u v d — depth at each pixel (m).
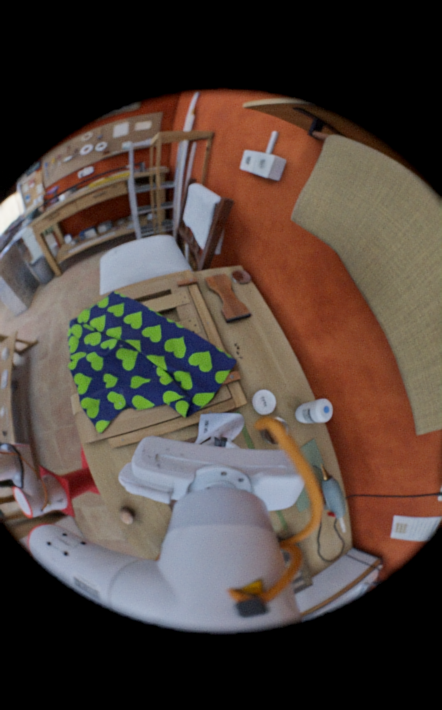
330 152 0.056
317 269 0.343
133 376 0.387
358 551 0.197
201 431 0.379
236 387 0.413
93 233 1.161
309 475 0.055
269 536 0.062
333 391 0.420
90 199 0.695
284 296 0.502
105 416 0.333
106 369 0.374
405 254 0.074
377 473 0.265
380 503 0.223
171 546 0.052
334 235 0.160
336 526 0.298
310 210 0.158
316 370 0.470
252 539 0.056
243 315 0.495
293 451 0.061
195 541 0.054
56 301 1.103
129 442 0.327
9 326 0.878
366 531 0.230
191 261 1.277
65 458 0.709
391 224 0.070
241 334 0.491
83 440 0.300
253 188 0.373
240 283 0.562
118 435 0.344
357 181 0.068
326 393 0.449
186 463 0.158
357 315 0.287
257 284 0.617
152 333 0.422
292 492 0.131
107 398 0.354
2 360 0.531
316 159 0.138
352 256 0.148
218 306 0.515
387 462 0.238
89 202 0.717
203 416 0.370
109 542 0.515
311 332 0.446
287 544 0.058
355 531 0.287
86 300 1.155
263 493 0.130
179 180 0.738
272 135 0.138
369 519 0.242
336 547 0.252
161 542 0.248
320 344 0.426
